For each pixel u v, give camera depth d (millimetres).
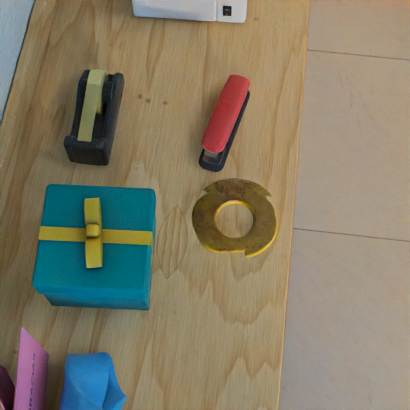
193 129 1046
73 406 819
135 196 892
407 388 1779
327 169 2026
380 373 1794
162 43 1108
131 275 850
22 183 1010
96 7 1136
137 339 920
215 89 1074
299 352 1815
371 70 2163
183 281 951
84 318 931
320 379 1787
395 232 1949
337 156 2043
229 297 943
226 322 929
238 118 1044
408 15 2247
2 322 928
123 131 1044
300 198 1989
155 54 1100
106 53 1100
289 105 1063
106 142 985
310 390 1776
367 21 2237
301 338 1829
